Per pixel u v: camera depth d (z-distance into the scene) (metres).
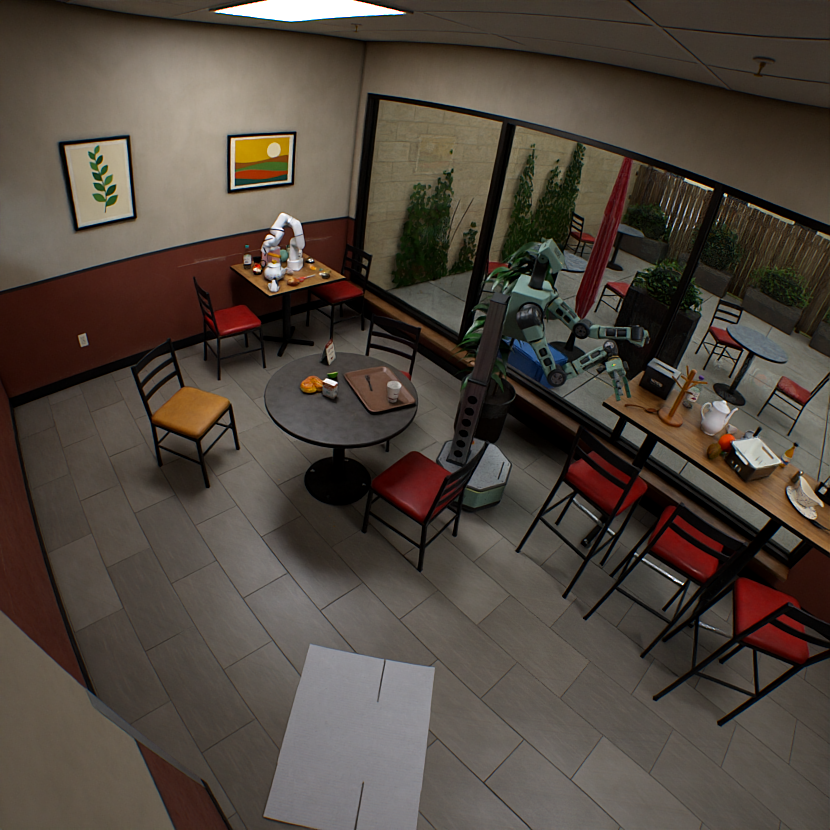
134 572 2.378
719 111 2.081
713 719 2.070
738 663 2.348
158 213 3.362
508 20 1.761
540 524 3.135
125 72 2.588
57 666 0.733
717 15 1.015
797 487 2.140
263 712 1.929
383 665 2.231
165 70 2.756
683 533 1.935
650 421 2.434
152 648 2.057
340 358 3.052
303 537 2.801
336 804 1.642
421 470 2.743
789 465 2.291
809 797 1.792
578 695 2.181
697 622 2.188
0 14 2.048
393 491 2.594
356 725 1.952
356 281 5.063
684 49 1.458
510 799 1.736
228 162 3.519
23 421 3.115
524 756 1.905
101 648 1.982
